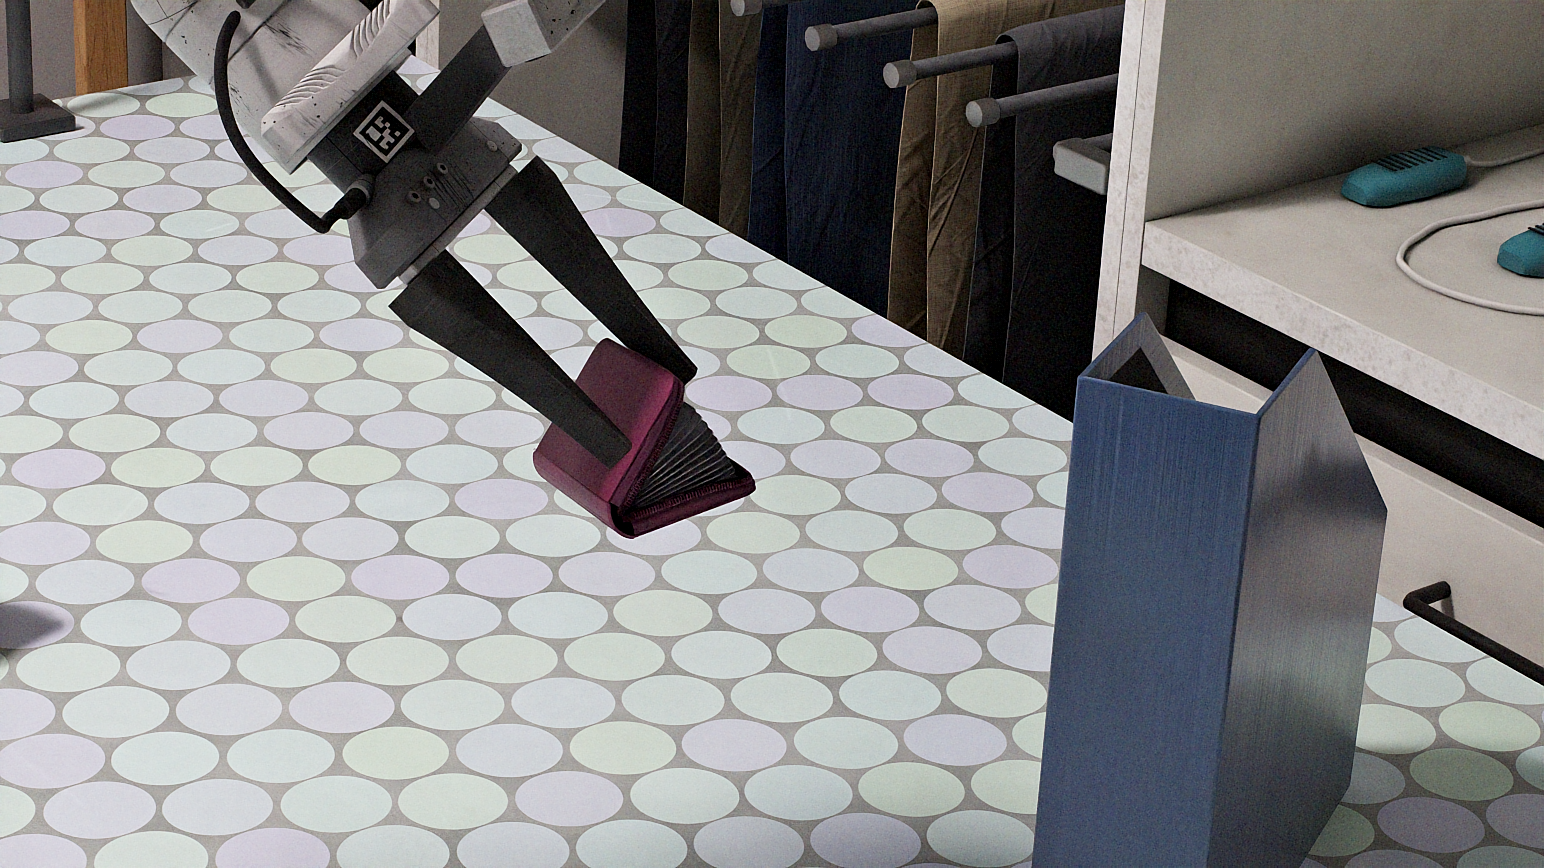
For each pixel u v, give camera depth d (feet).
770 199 9.511
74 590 6.419
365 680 6.168
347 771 5.883
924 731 6.102
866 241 9.640
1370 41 7.748
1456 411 6.895
